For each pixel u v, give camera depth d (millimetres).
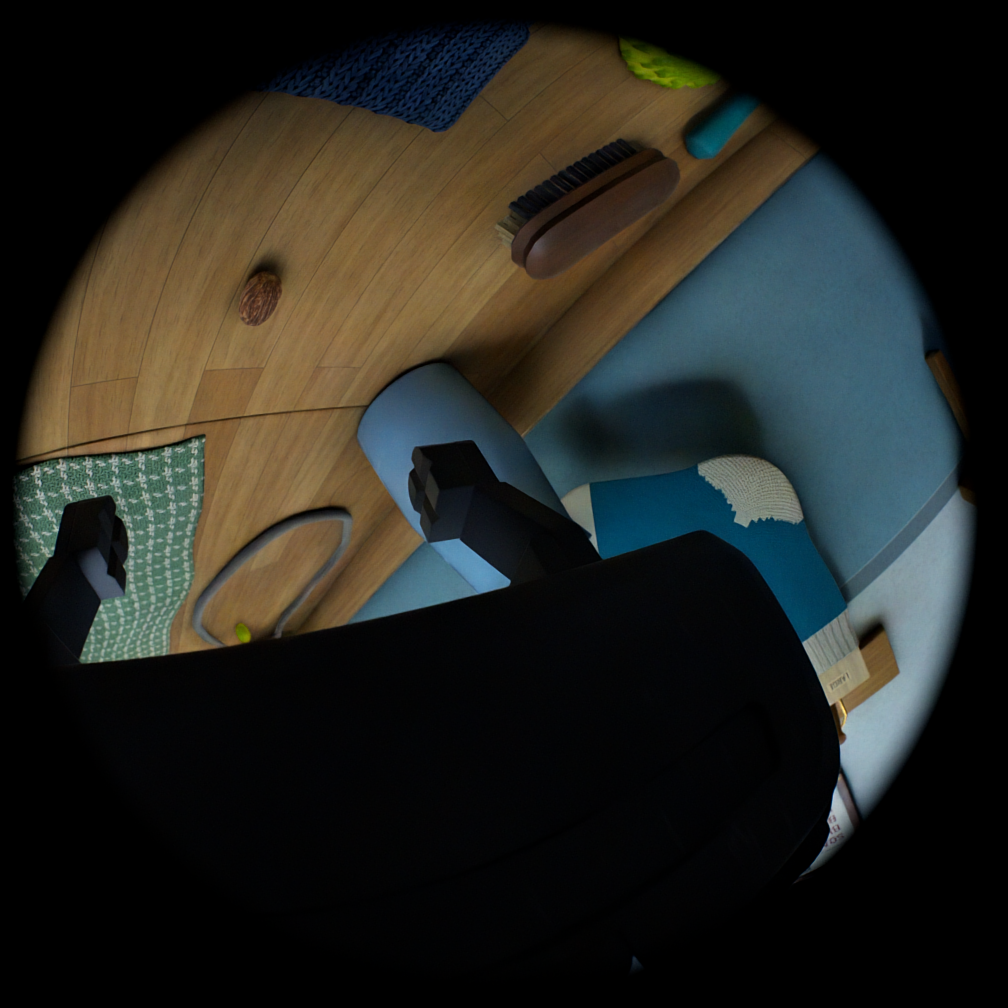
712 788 54
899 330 272
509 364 461
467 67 97
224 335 179
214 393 205
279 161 117
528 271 252
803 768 54
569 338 439
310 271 187
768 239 328
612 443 466
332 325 235
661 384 428
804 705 64
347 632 59
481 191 210
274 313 194
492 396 495
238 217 128
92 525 62
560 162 218
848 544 354
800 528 327
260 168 114
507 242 264
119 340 125
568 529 94
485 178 201
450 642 61
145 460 192
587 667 63
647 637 69
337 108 109
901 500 310
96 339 112
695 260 357
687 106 201
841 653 315
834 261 295
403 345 305
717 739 60
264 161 112
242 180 113
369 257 207
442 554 344
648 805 51
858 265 279
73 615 56
